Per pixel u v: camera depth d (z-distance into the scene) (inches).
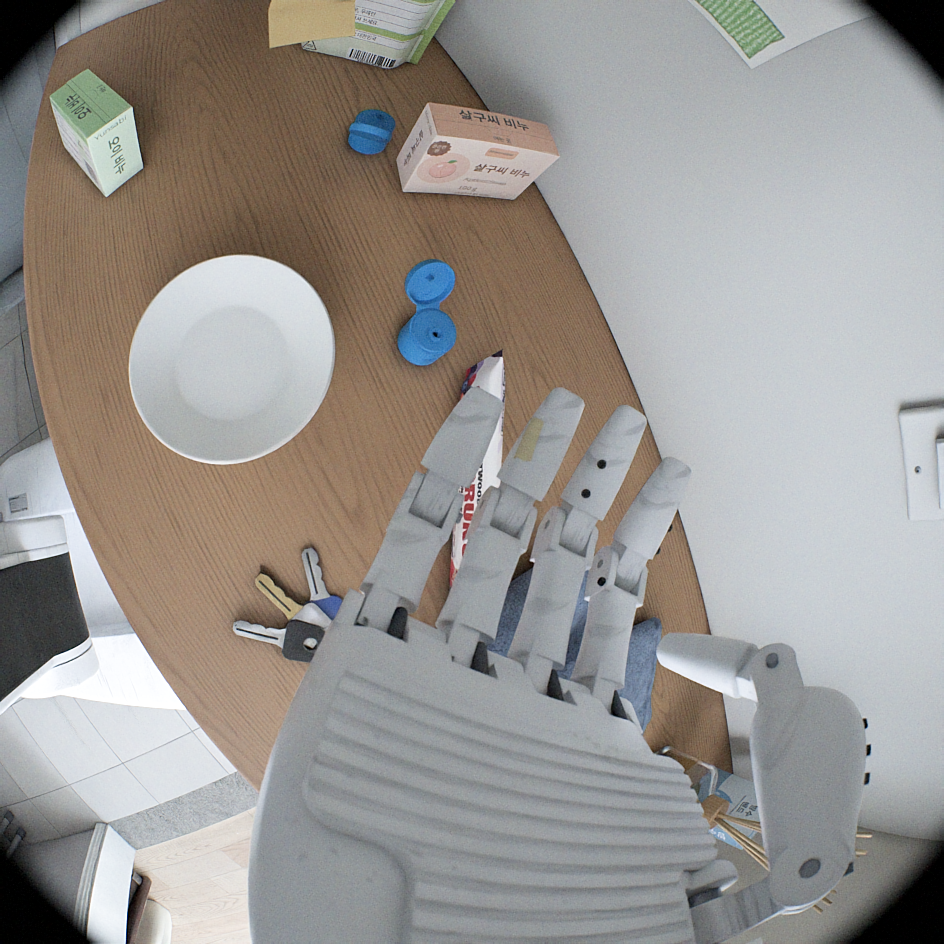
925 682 6.41
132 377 6.49
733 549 12.41
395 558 3.88
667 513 4.74
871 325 6.20
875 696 8.30
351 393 9.39
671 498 4.73
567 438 4.56
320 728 2.02
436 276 8.96
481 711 2.49
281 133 8.66
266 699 8.05
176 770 32.06
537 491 4.57
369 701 2.15
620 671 4.09
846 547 8.67
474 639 3.75
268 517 8.47
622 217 10.48
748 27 4.18
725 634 14.02
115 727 29.62
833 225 5.90
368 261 9.67
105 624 22.86
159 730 32.14
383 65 9.86
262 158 8.47
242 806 34.55
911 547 6.76
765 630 12.21
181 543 7.60
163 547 7.41
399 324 9.95
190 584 7.61
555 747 2.46
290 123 8.75
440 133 7.96
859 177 4.71
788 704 2.46
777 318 8.27
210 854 31.14
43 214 5.65
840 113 4.11
